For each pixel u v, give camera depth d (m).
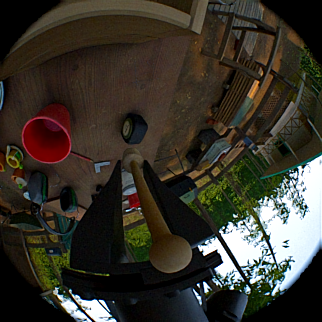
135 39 0.089
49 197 0.302
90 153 0.297
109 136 0.293
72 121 0.191
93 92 0.174
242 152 2.032
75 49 0.072
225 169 2.578
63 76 0.105
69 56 0.082
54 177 0.261
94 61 0.122
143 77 0.206
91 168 0.348
